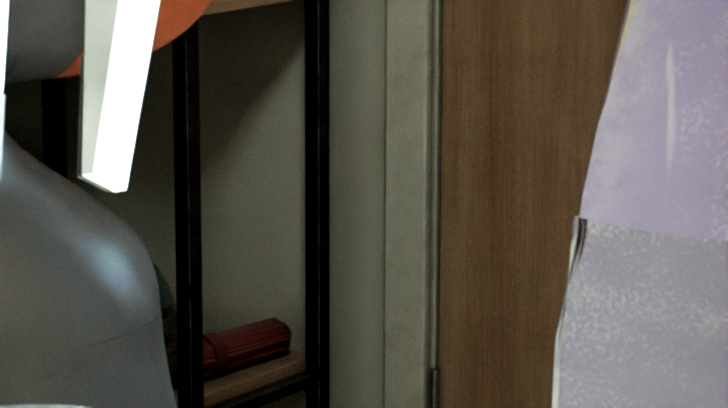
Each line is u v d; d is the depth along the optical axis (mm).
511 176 2475
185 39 2369
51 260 1022
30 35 1005
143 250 1089
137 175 2834
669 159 169
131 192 2846
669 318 170
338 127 2613
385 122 2568
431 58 2505
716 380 170
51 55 1025
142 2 537
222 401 2541
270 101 2671
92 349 1035
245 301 2756
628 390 173
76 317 1028
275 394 2590
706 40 167
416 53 2504
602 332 173
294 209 2679
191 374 2455
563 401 176
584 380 175
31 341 1016
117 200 2865
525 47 2432
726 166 166
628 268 172
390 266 2584
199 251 2436
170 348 2534
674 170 169
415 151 2530
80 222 1045
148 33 540
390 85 2536
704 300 169
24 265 1013
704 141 167
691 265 169
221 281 2776
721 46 166
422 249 2550
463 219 2528
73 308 1027
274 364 2633
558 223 2447
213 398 2526
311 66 2567
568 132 2417
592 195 173
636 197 170
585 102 2397
